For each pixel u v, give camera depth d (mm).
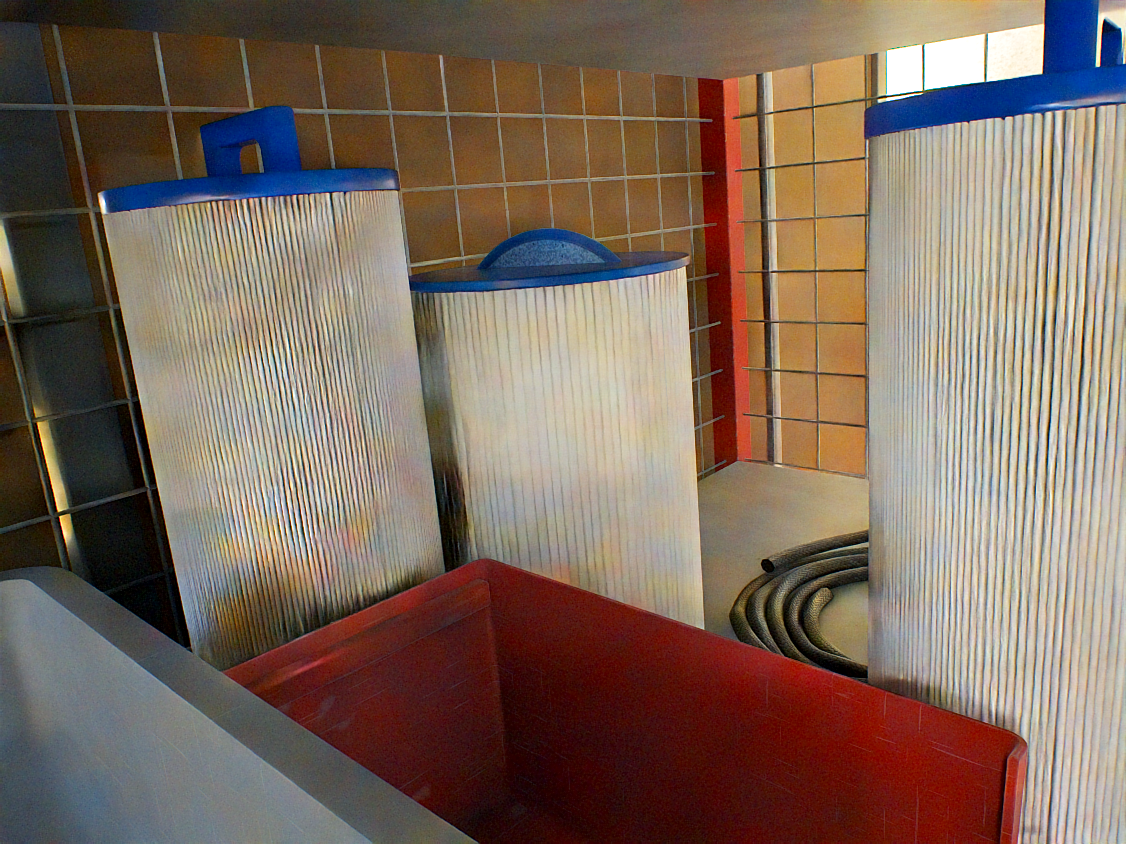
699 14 518
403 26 482
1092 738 243
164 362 345
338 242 346
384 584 380
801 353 1116
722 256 883
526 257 470
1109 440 222
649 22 530
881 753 272
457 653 393
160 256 331
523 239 467
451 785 397
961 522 251
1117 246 211
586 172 771
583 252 454
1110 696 238
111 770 249
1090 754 245
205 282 330
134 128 484
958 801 257
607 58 651
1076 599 236
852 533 653
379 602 362
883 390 275
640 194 832
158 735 208
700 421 894
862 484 822
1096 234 212
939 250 242
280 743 172
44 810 285
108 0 375
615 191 804
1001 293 228
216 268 329
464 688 398
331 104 575
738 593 622
